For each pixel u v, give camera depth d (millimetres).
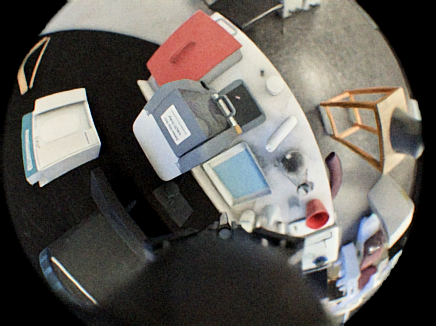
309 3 340
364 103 288
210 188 575
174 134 204
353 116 762
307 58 795
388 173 565
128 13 365
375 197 645
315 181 403
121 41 486
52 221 100
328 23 436
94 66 310
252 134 451
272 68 339
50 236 76
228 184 557
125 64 468
